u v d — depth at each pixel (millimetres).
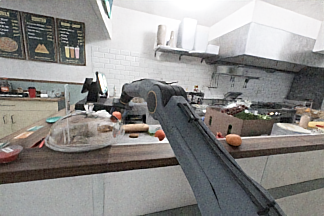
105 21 1729
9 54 2095
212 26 2803
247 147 597
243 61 3107
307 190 815
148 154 474
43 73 2280
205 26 2855
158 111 329
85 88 1321
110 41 2441
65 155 428
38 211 405
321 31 2294
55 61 2276
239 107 980
